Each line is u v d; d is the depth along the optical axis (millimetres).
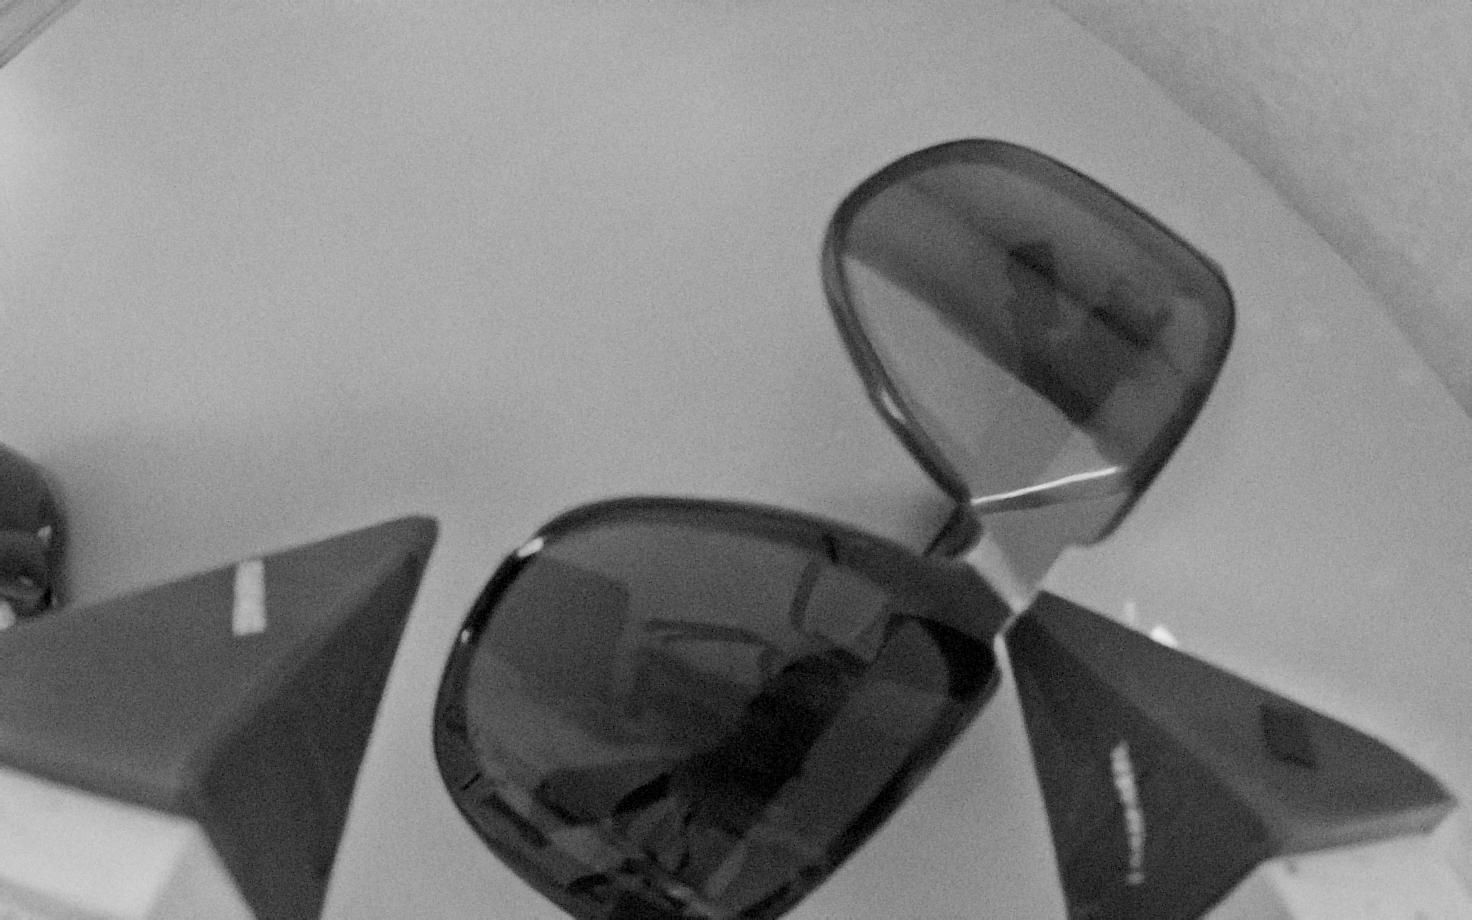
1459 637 114
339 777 64
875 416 125
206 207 138
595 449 125
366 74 143
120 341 133
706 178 134
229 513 125
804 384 126
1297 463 121
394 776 116
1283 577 118
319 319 132
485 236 133
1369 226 164
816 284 130
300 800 56
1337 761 55
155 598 57
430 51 143
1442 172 133
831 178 134
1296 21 138
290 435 127
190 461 127
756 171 134
